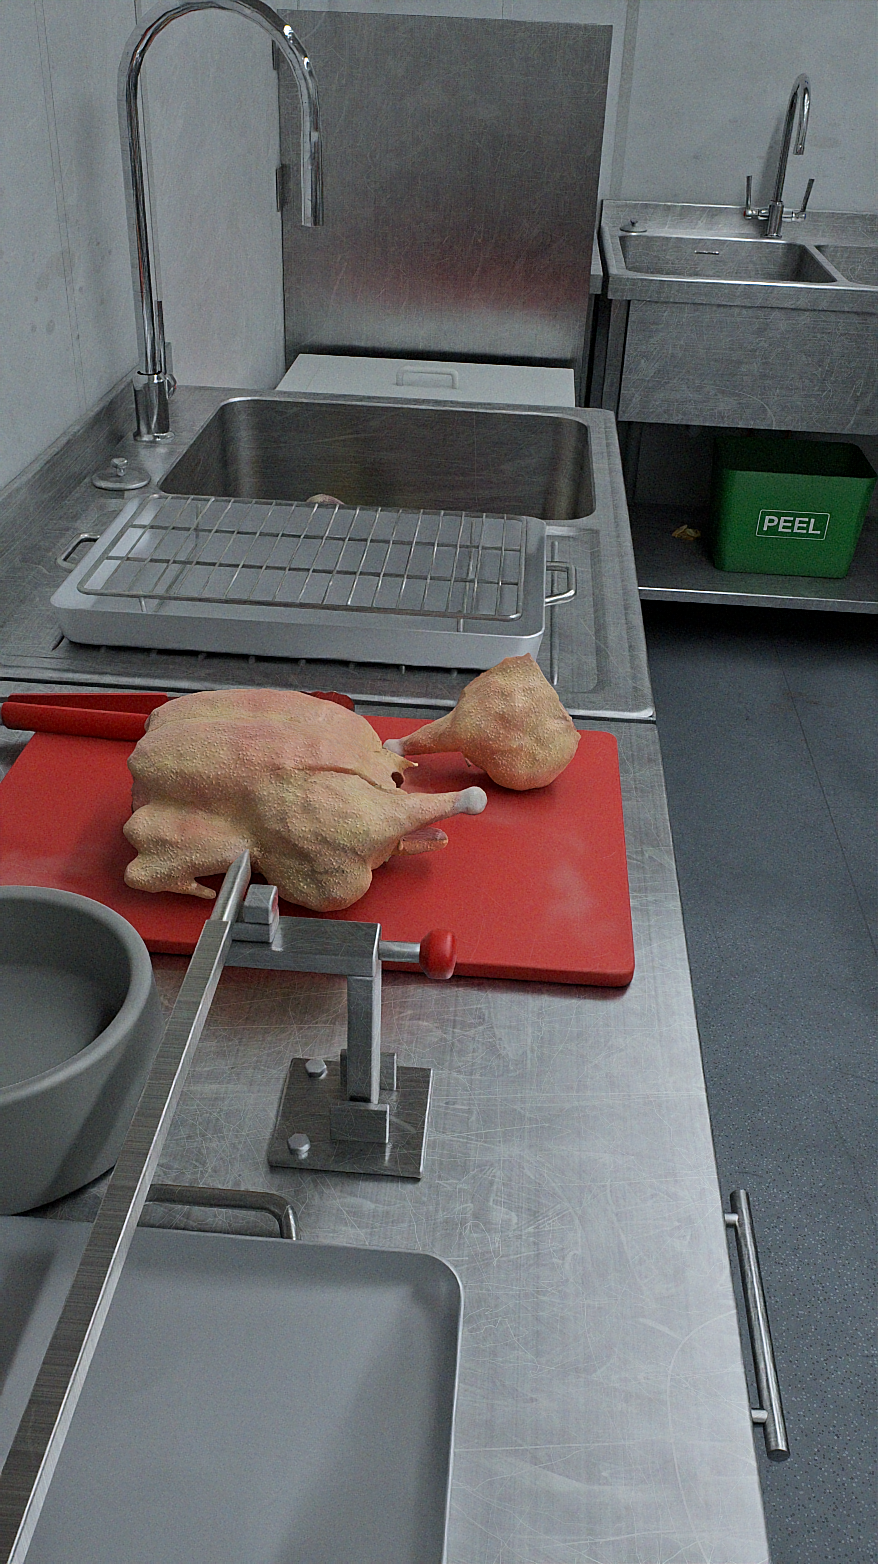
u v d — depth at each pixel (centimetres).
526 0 303.1
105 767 96.6
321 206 151.5
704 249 319.1
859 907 238.9
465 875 86.7
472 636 113.3
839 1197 181.3
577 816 93.3
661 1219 64.7
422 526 139.3
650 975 80.5
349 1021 64.1
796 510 309.7
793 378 281.0
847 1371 158.5
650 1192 66.1
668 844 92.9
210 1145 67.6
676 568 321.4
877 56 304.1
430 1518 51.0
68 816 90.9
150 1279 60.3
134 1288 59.9
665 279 271.8
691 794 270.1
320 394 187.3
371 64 251.7
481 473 188.6
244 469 189.8
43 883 84.2
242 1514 51.3
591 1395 56.5
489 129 256.2
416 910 83.3
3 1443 53.4
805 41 303.5
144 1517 51.1
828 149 314.9
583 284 270.0
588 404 347.7
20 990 74.5
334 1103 66.4
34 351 139.0
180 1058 52.5
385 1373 56.7
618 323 279.2
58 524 141.0
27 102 132.5
